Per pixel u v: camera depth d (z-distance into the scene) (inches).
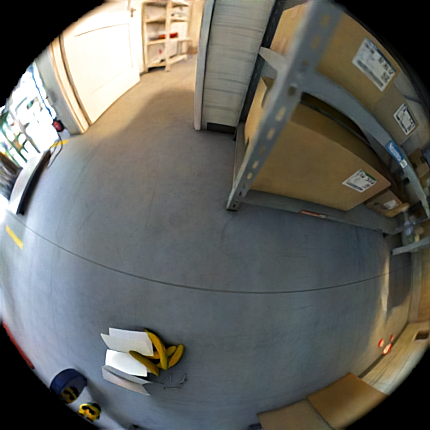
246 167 14.08
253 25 8.10
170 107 33.74
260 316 18.88
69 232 18.02
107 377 6.99
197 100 23.30
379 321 18.96
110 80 25.87
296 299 20.44
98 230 19.56
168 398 10.29
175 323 16.91
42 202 17.92
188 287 19.20
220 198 24.98
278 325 18.52
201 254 21.22
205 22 7.86
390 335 16.06
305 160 13.91
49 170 21.03
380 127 5.47
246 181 16.33
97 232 19.41
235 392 12.60
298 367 15.17
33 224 15.42
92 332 12.83
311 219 26.47
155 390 10.73
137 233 20.73
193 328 17.03
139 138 27.81
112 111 31.60
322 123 11.77
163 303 17.74
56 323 10.23
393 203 20.30
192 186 25.04
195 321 17.49
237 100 23.21
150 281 18.58
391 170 25.46
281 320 18.88
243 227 23.71
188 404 10.22
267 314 19.10
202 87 20.60
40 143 23.63
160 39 31.63
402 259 29.36
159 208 22.74
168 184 24.53
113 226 20.35
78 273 16.10
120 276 17.88
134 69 33.68
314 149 12.15
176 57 51.33
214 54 14.24
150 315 16.68
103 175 23.25
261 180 18.62
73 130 25.03
